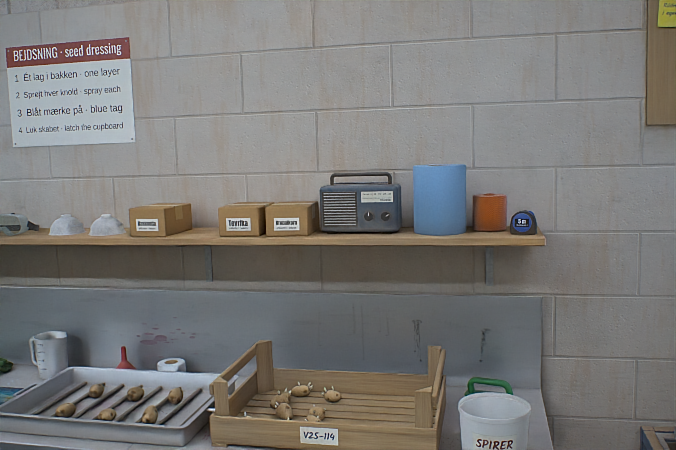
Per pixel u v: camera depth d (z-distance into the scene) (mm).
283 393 2019
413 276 2206
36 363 2437
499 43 2058
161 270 2397
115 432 1843
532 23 2030
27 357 2539
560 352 2136
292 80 2210
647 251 2042
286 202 2179
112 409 1994
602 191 2048
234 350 2350
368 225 2033
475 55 2077
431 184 1945
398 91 2141
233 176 2295
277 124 2239
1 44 2422
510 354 2147
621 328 2087
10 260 2528
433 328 2190
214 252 2345
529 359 2136
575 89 2028
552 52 2028
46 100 2407
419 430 1677
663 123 1975
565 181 2068
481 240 1886
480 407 1781
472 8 2061
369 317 2231
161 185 2356
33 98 2418
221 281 2353
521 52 2047
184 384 2223
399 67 2131
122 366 2347
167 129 2325
